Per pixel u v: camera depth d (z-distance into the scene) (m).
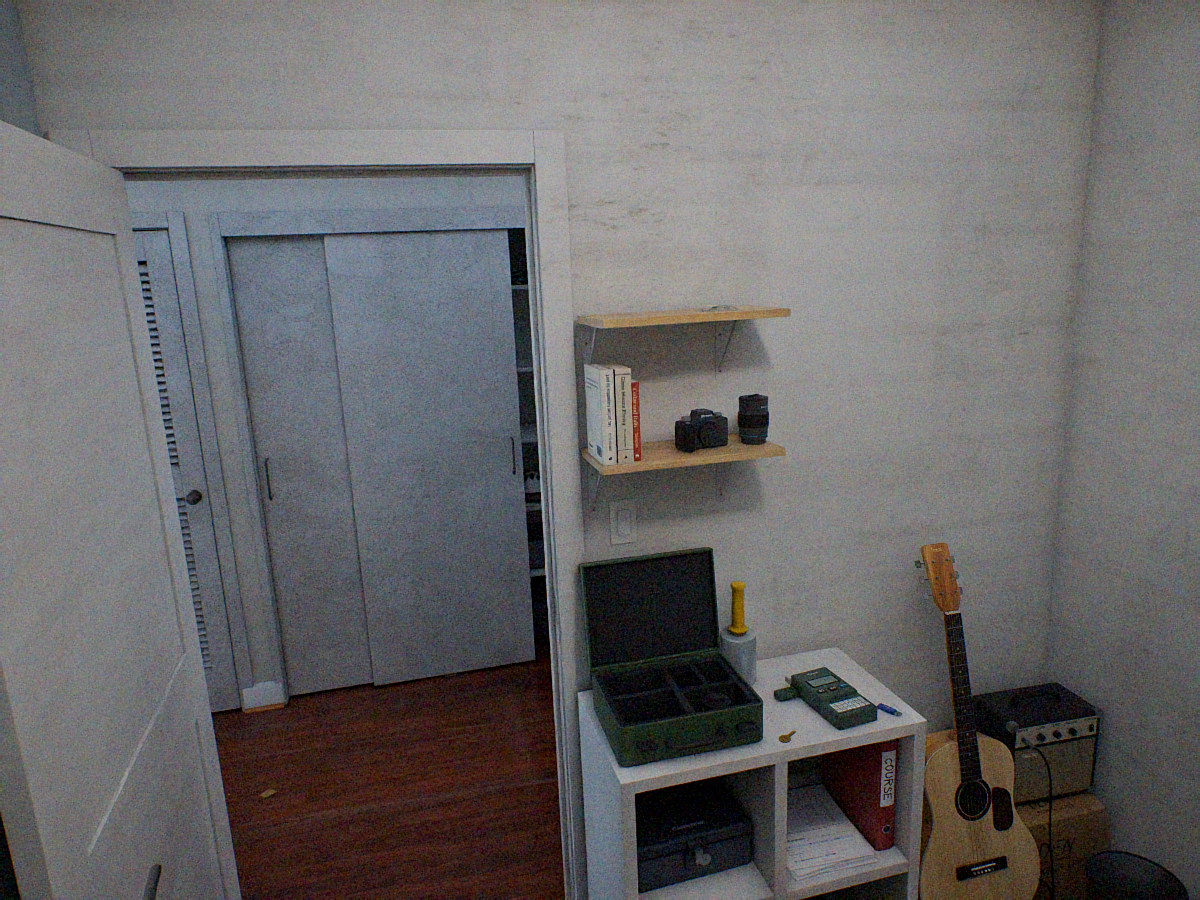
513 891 2.407
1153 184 1.977
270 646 3.446
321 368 3.324
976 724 2.313
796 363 2.045
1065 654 2.389
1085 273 2.193
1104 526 2.212
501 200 3.337
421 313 3.349
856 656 2.278
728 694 1.884
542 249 1.807
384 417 3.395
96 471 1.285
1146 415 2.056
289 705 3.513
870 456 2.157
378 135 1.673
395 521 3.496
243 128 1.618
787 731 1.829
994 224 2.113
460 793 2.870
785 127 1.912
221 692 3.448
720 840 1.897
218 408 3.214
